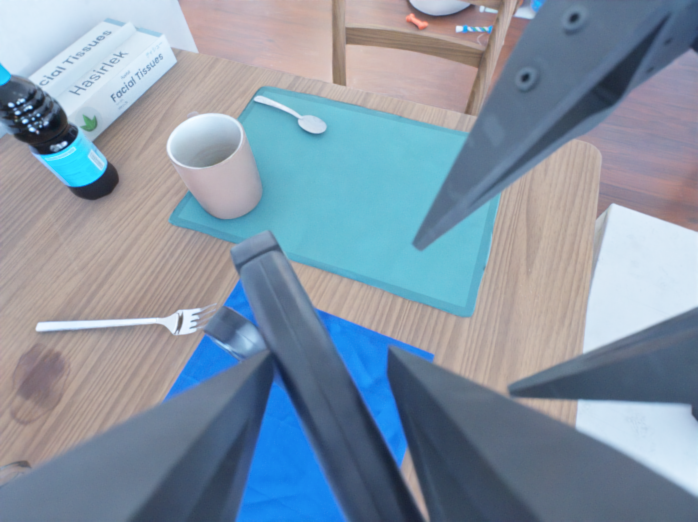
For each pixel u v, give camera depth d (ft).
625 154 4.618
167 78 1.923
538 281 1.324
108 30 1.884
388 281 1.335
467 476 0.186
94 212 1.528
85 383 1.202
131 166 1.642
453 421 0.199
